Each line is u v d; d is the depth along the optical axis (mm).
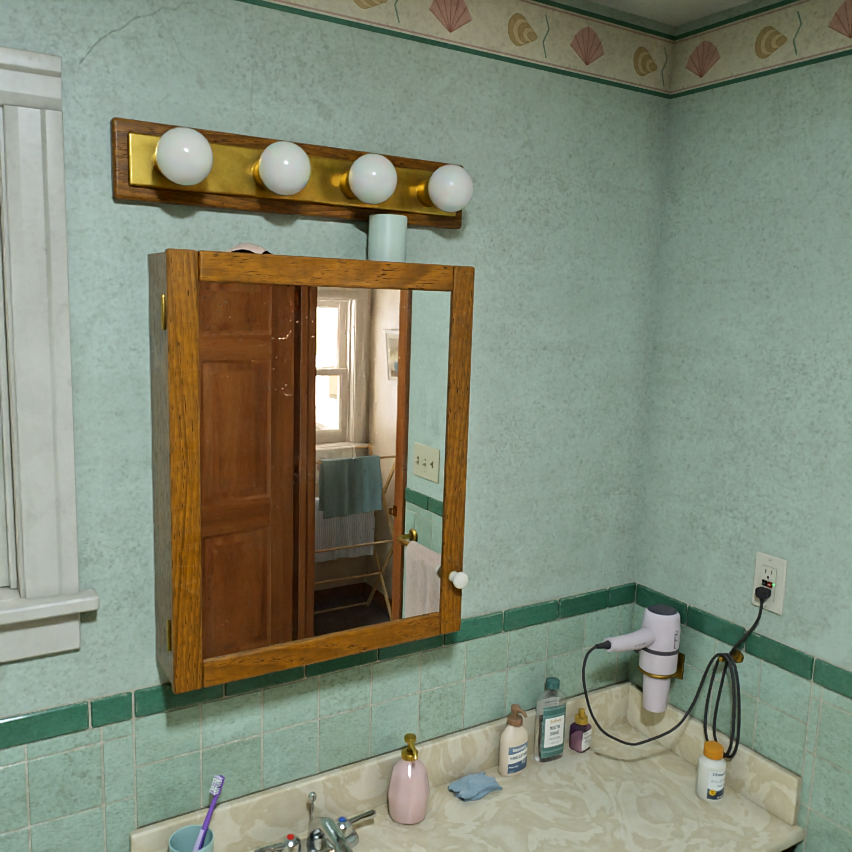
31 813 1270
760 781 1643
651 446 1871
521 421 1684
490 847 1499
